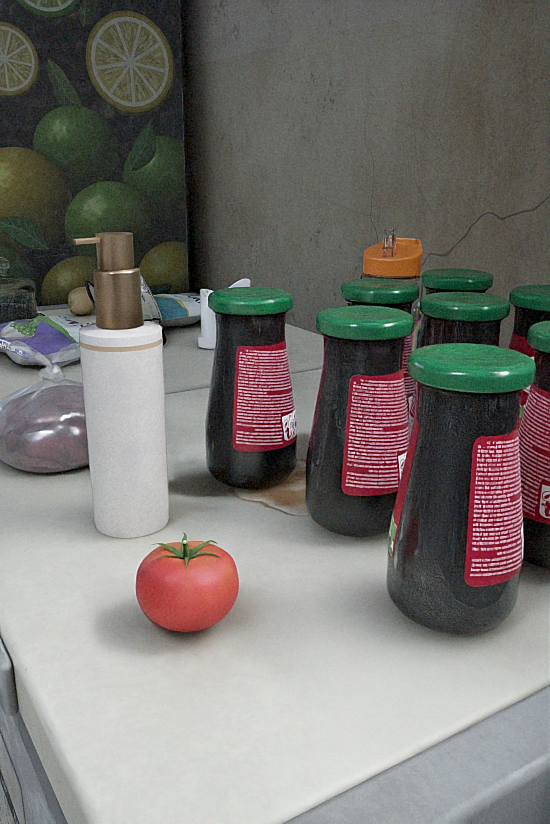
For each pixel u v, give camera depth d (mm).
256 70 1341
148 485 523
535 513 473
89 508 575
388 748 341
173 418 777
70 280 1394
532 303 582
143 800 313
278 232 1367
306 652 408
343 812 306
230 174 1479
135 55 1345
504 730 350
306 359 1010
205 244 1619
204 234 1615
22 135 1283
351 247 1193
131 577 480
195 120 1566
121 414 500
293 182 1300
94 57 1310
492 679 387
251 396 574
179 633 424
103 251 483
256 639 419
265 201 1387
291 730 352
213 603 402
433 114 999
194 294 1489
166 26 1360
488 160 934
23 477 631
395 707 367
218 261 1581
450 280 668
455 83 958
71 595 460
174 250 1486
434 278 676
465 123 955
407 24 1012
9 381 904
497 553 398
